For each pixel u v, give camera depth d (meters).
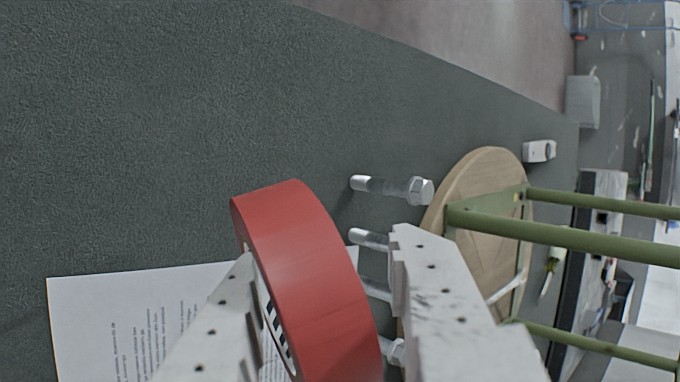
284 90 0.272
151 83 0.205
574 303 0.940
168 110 0.215
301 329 0.080
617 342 1.325
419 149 0.394
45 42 0.160
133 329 0.211
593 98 3.437
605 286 1.354
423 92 0.389
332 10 1.409
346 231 0.333
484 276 0.504
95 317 0.194
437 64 0.401
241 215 0.092
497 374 0.051
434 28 1.885
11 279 0.160
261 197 0.099
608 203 0.484
